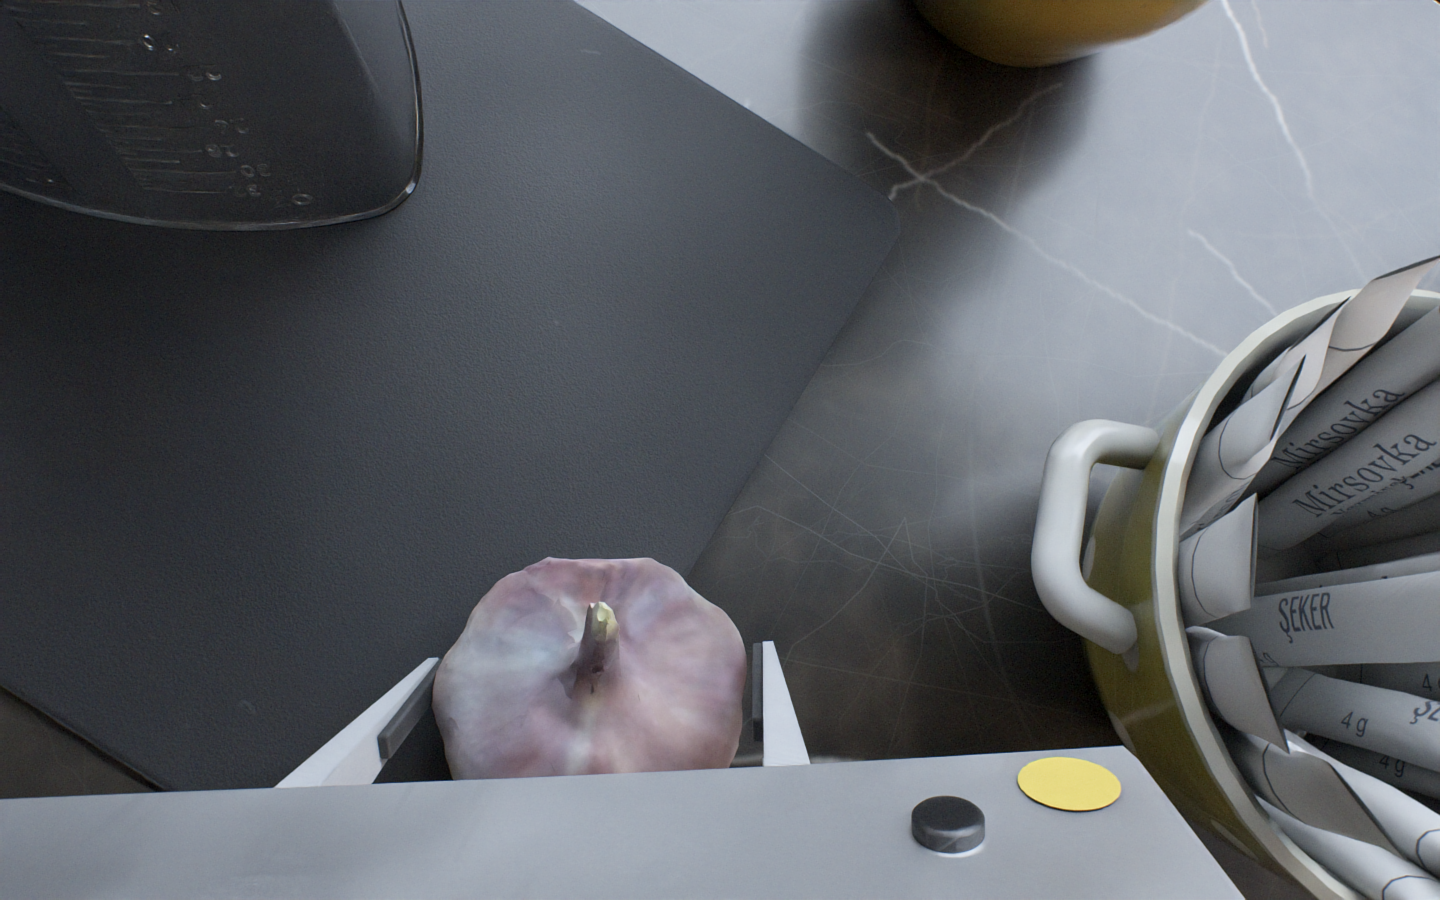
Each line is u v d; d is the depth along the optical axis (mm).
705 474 217
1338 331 155
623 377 219
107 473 196
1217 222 261
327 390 208
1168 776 167
